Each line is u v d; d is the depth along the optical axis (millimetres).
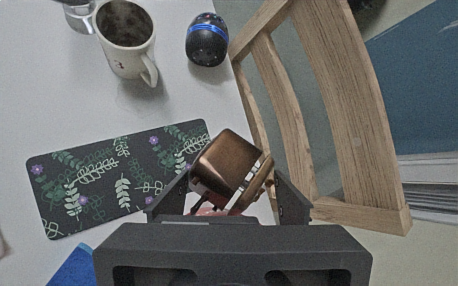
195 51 333
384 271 398
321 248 64
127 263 65
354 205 286
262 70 387
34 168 263
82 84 302
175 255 64
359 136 267
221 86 399
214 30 317
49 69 286
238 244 68
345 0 240
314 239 70
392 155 240
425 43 999
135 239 70
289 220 120
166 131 343
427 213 531
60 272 243
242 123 408
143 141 326
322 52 281
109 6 247
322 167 1472
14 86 267
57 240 267
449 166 1041
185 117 363
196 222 90
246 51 418
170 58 364
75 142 290
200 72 385
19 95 268
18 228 251
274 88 378
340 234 72
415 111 1105
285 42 1475
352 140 278
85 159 290
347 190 297
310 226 79
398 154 1232
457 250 387
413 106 1109
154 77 278
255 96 1306
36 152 269
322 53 282
